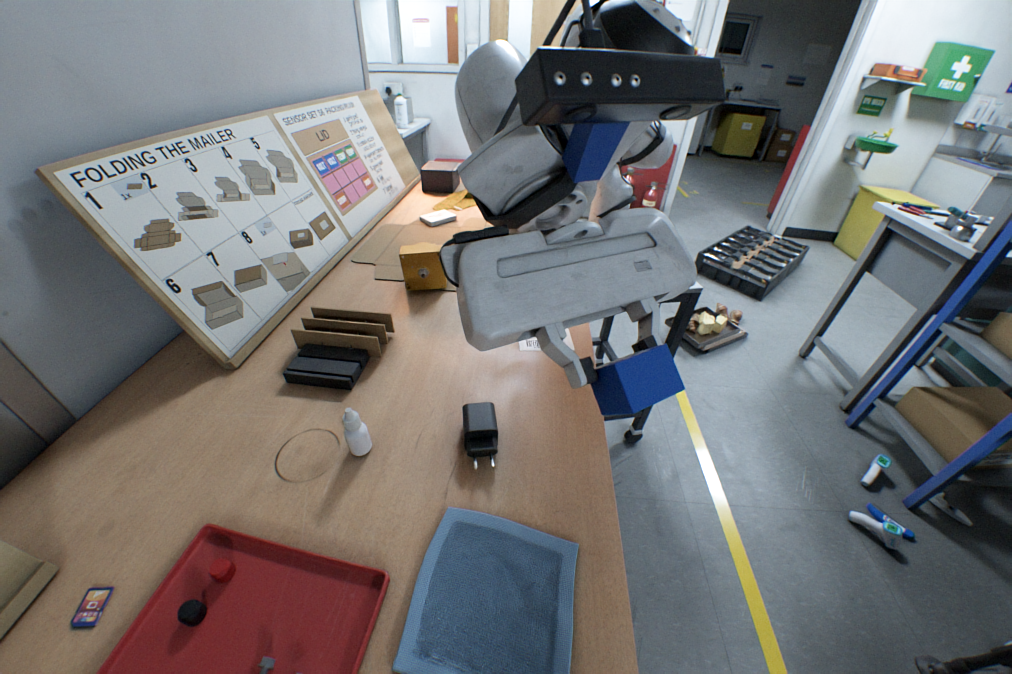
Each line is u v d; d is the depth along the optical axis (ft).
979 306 4.096
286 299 2.131
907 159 9.156
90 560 1.010
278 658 0.869
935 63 7.571
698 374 5.828
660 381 0.784
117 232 1.380
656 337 0.895
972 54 7.234
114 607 0.922
